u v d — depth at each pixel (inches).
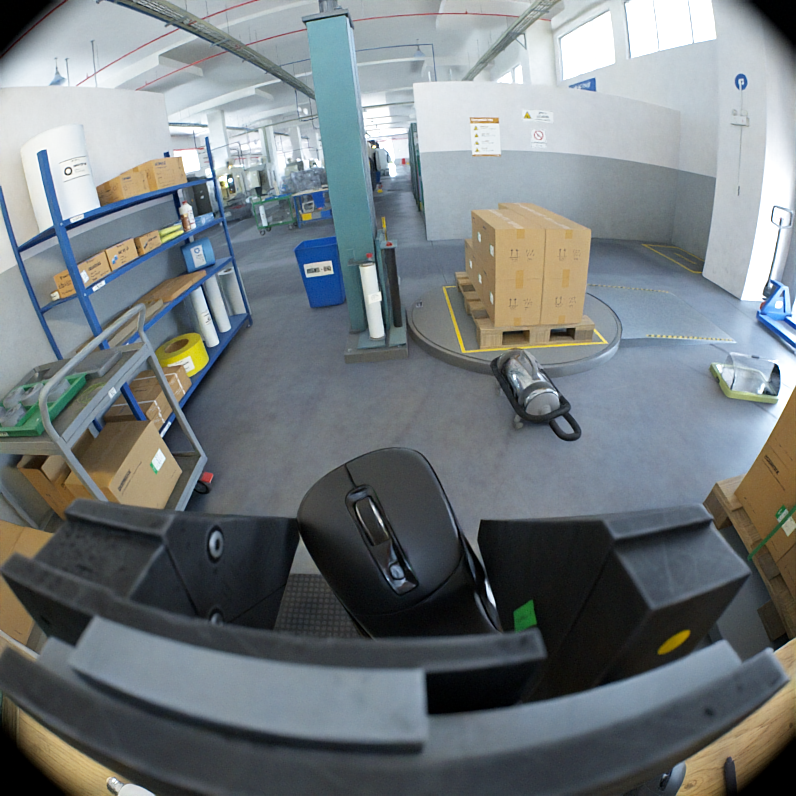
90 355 46.26
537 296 84.91
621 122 156.97
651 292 123.74
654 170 171.85
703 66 106.79
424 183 188.12
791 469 28.77
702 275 144.47
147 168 70.38
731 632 28.50
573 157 174.11
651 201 184.32
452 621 4.32
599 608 2.01
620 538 1.98
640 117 152.82
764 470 33.95
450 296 123.70
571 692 2.07
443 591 4.43
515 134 169.05
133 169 69.86
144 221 87.64
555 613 2.62
